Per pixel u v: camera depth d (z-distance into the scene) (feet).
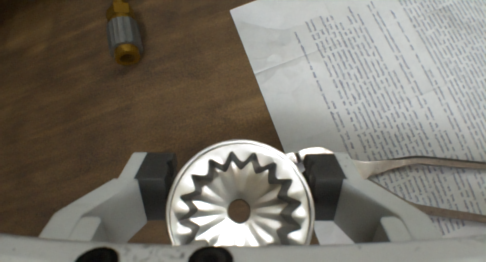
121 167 0.763
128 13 0.782
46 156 0.796
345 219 0.287
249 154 0.299
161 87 0.801
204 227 0.344
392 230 0.213
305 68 0.762
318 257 0.167
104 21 0.874
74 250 0.169
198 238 0.341
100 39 0.861
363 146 0.701
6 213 0.772
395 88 0.724
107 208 0.251
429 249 0.168
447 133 0.684
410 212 0.229
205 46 0.814
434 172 0.668
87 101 0.818
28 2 0.938
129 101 0.803
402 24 0.760
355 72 0.745
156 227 0.718
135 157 0.311
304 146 0.717
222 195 0.354
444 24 0.747
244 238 0.342
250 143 0.299
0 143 0.825
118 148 0.776
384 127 0.706
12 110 0.845
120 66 0.831
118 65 0.832
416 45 0.742
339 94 0.736
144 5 0.870
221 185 0.357
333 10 0.790
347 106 0.727
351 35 0.768
